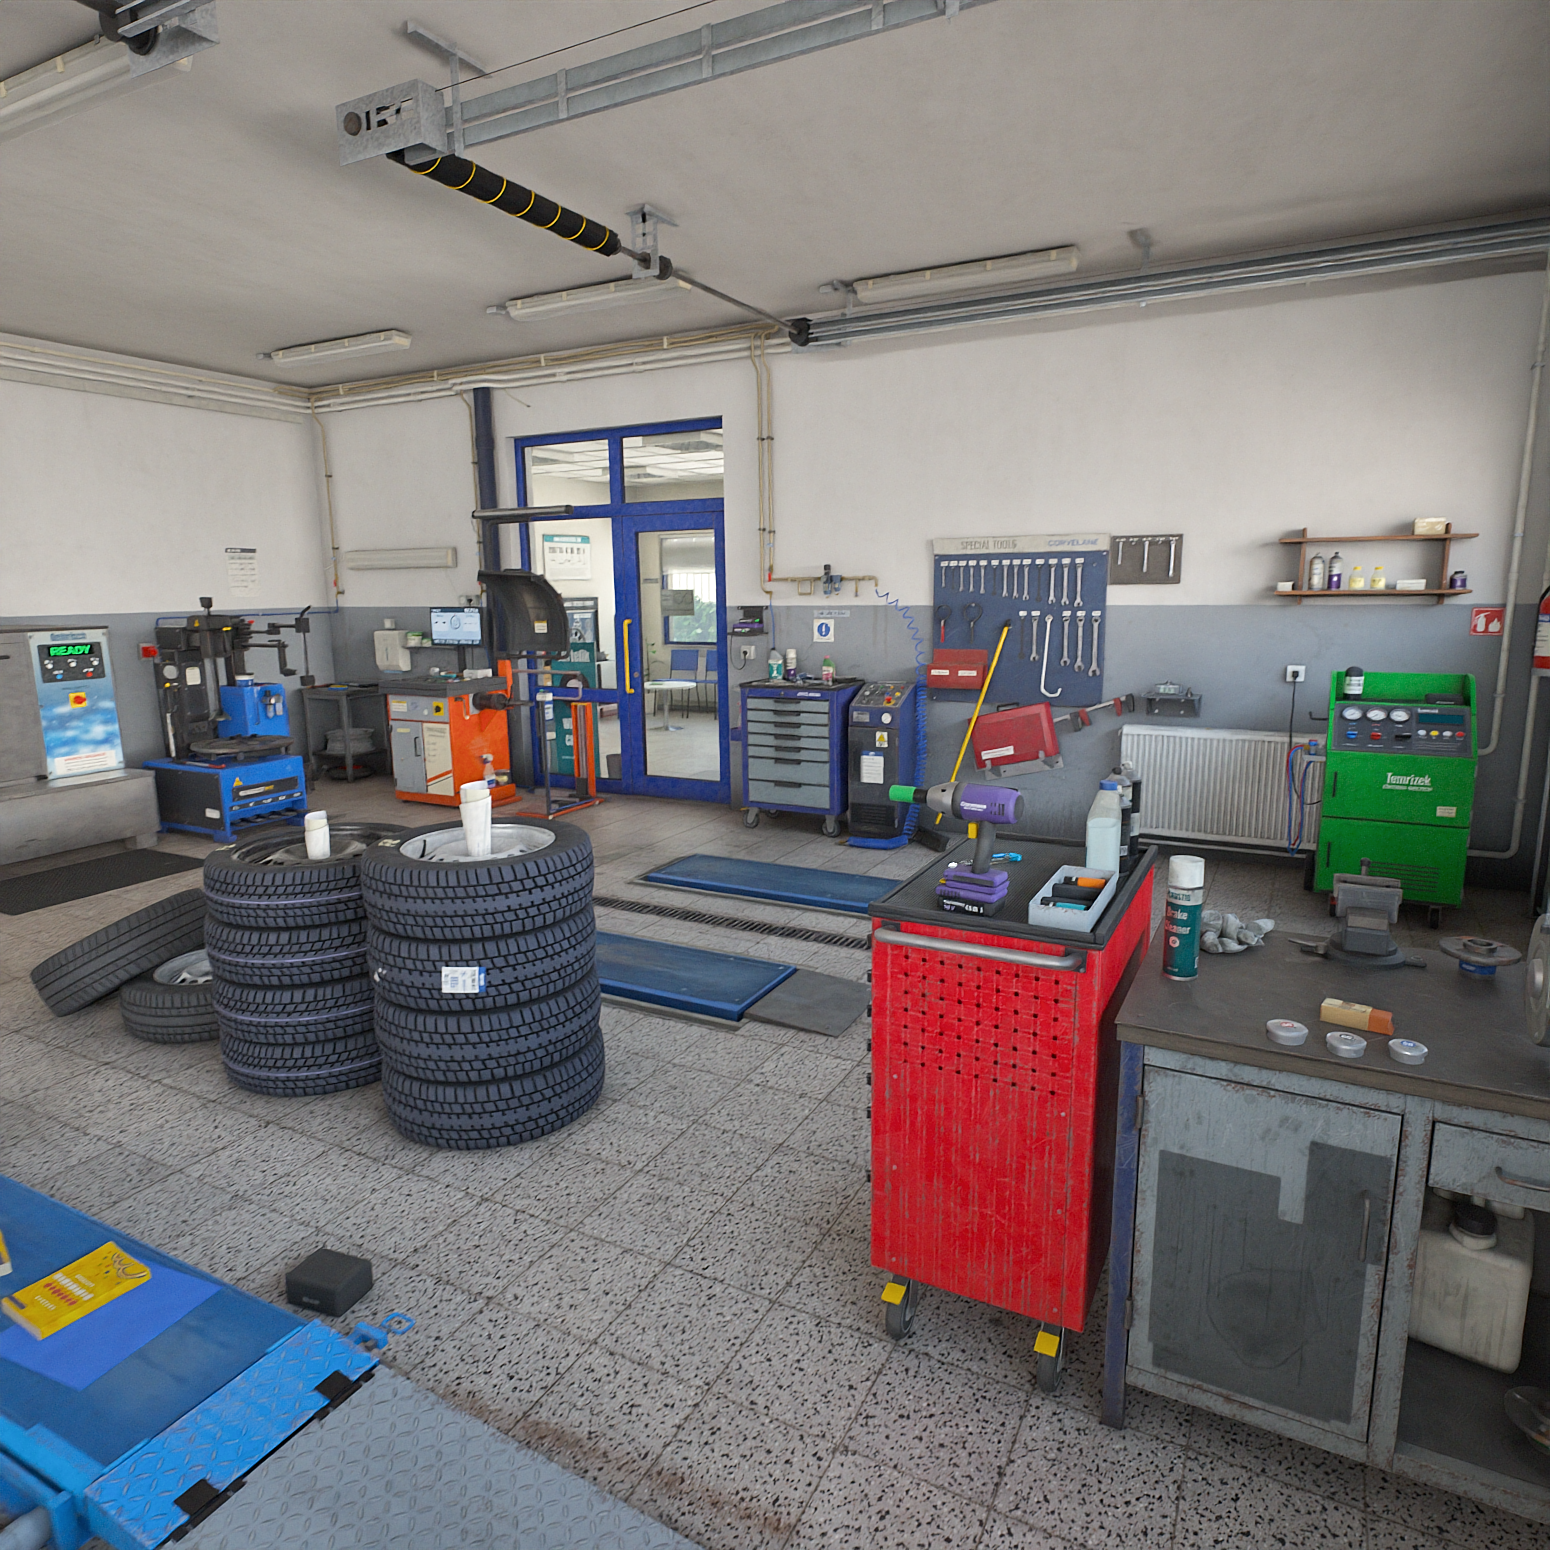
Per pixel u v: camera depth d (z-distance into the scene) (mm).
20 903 5486
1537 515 5049
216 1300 2208
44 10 3058
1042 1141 2002
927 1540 1778
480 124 3275
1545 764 5206
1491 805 5345
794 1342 2245
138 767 7837
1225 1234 1835
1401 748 4710
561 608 7580
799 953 4602
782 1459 1946
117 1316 2158
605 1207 2742
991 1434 1996
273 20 3128
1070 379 5956
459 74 3473
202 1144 3082
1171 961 2031
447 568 8477
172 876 5985
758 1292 2405
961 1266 2136
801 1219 2679
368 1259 2423
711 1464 1937
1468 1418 1837
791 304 6398
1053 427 6045
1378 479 5333
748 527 7104
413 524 8571
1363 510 5388
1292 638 5646
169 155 4086
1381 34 3298
